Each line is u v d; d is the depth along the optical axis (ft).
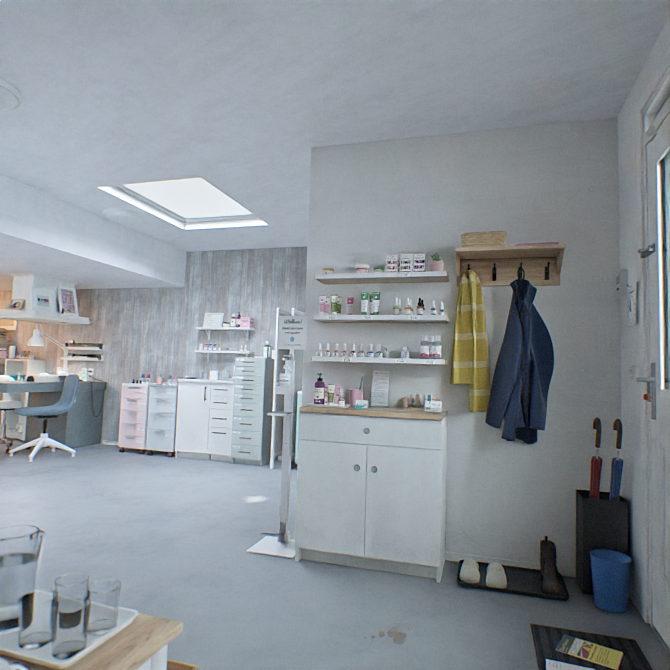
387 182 10.293
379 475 8.671
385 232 10.218
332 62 7.817
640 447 7.624
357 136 10.264
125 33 7.271
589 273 9.063
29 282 18.988
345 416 8.929
